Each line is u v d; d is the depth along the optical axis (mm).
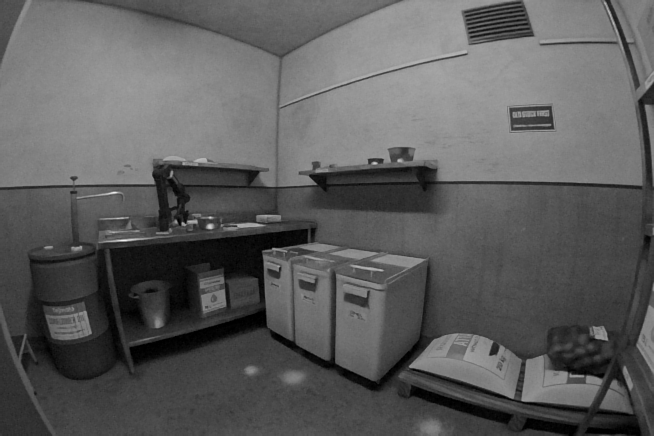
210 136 2088
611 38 681
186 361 1416
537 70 1073
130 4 1266
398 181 1769
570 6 810
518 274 1253
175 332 1410
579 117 953
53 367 903
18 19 153
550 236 1126
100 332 1114
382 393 1232
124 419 787
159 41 1594
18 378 191
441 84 1498
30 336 939
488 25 1202
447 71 1457
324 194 2235
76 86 1173
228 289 1855
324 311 1413
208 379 1276
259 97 2431
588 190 963
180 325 1507
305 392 1252
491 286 1363
